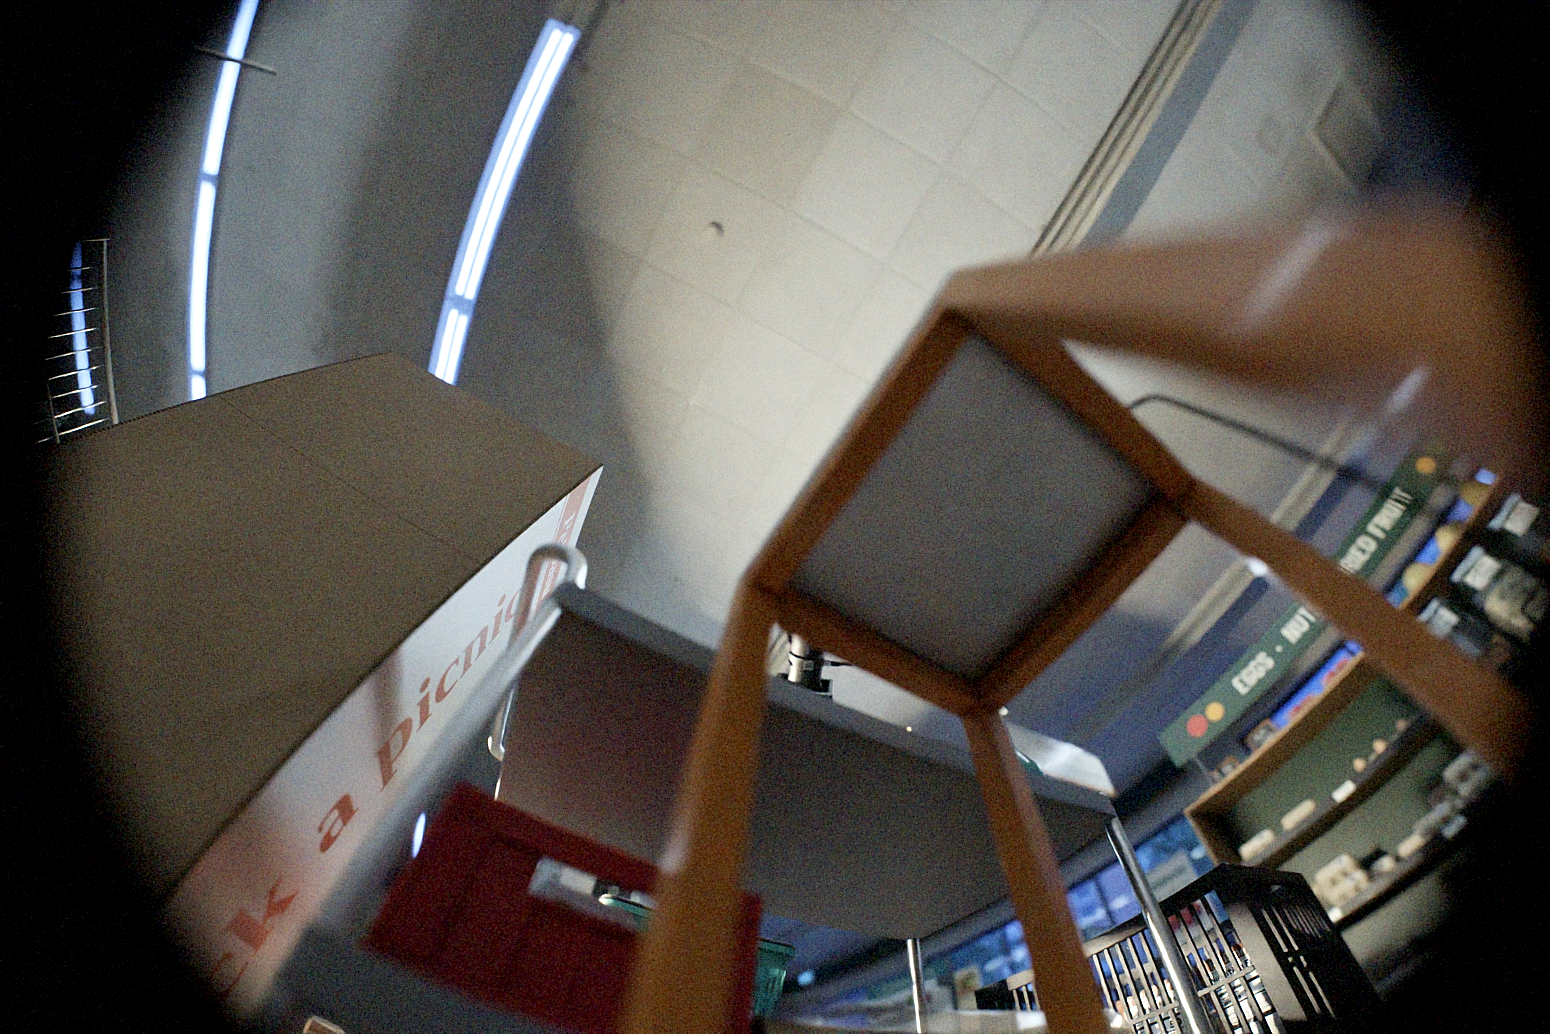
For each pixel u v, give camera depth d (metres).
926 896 0.673
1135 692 3.138
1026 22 1.750
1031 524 0.419
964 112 1.992
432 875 0.241
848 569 0.446
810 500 0.383
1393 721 1.109
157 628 0.258
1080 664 3.449
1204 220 2.093
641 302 2.470
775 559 0.408
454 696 0.652
